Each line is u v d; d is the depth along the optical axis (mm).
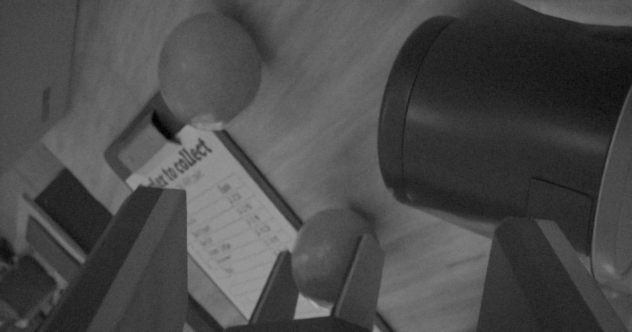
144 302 84
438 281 483
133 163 638
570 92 252
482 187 271
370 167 448
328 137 455
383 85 393
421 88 284
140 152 614
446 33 292
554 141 251
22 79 546
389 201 459
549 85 257
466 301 478
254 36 436
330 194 497
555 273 92
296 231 553
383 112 293
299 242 464
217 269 702
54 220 3058
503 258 101
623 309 301
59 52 575
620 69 251
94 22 547
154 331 91
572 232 252
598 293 88
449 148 276
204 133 542
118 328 73
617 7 171
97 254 87
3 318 3495
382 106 294
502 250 102
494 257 106
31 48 523
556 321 82
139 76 558
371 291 437
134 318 80
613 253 250
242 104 413
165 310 97
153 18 492
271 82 455
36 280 3524
